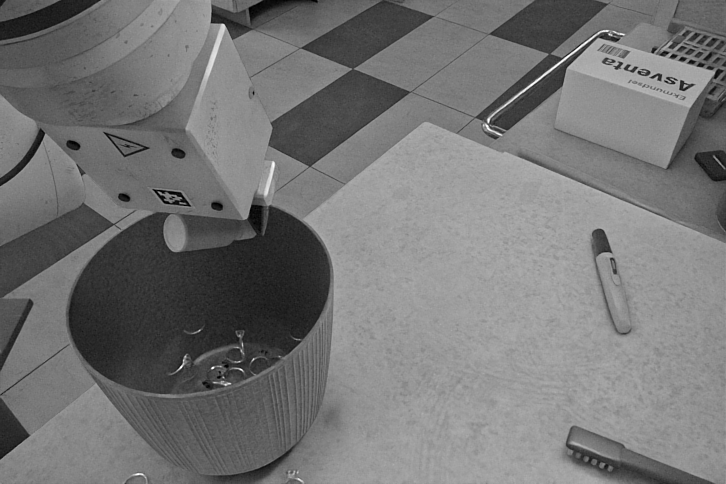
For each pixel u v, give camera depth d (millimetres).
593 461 533
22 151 655
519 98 1050
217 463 483
